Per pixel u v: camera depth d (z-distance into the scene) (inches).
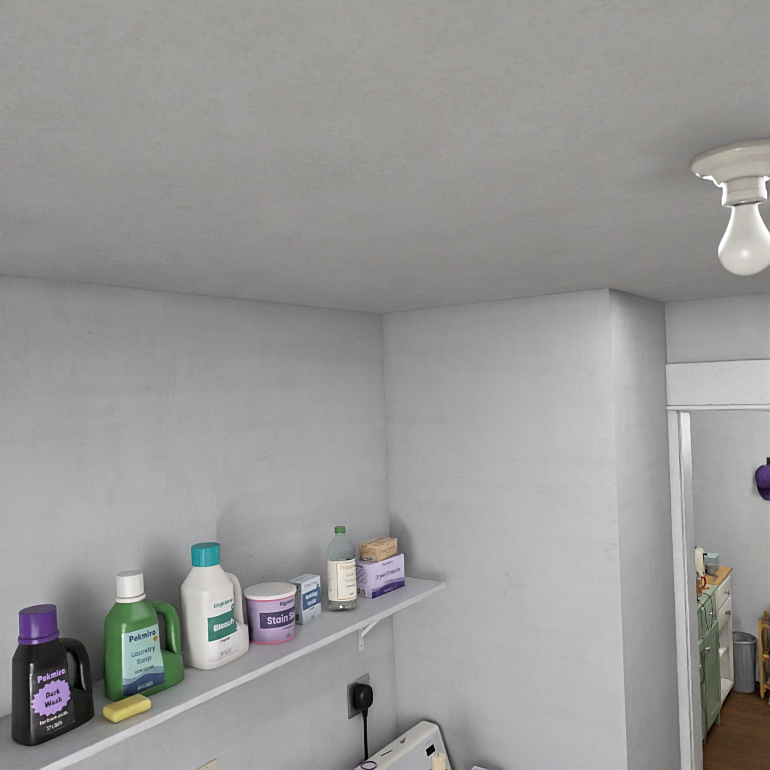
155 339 70.17
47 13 19.03
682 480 98.26
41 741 52.54
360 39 21.09
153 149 29.87
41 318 61.03
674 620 97.98
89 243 47.63
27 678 52.45
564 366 84.35
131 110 25.71
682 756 98.05
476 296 84.41
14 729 53.12
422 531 96.90
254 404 80.42
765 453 200.62
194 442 73.56
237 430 78.28
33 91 23.81
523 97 25.83
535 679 87.27
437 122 27.99
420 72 23.46
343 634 75.15
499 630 90.12
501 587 89.85
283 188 36.35
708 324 95.92
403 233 48.11
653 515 91.77
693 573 100.83
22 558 59.06
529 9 19.73
